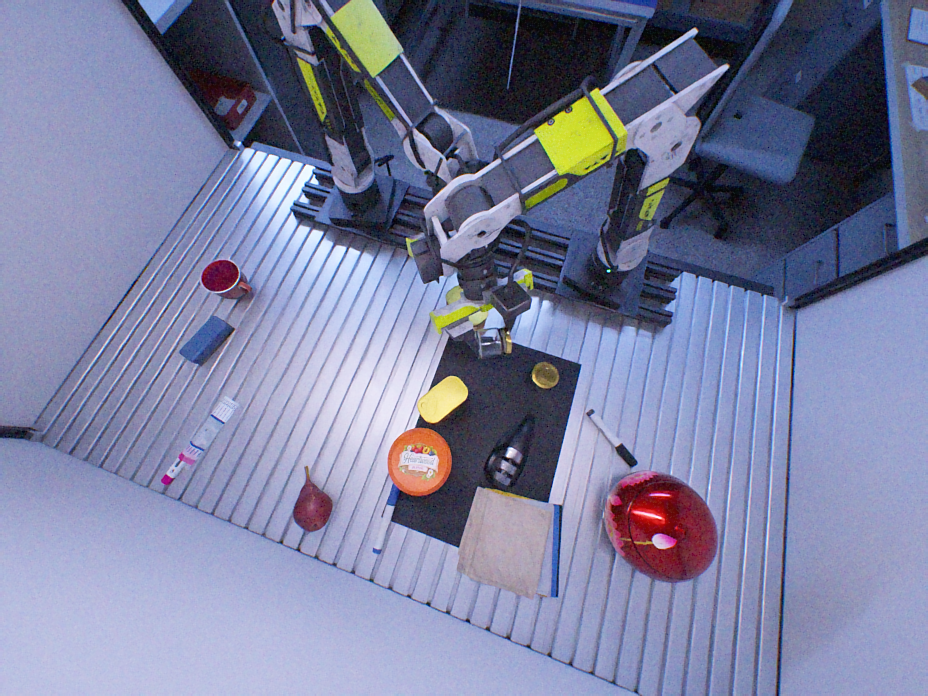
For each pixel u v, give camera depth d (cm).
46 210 62.2
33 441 68.5
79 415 71.1
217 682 30.8
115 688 27.0
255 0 177.2
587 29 232.2
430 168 52.2
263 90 154.9
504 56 234.9
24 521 43.2
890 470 51.5
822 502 59.2
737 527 63.8
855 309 64.4
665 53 33.2
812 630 54.5
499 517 62.7
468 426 69.4
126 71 66.8
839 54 165.6
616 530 56.2
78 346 73.9
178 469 66.7
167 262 82.3
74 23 58.2
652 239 188.8
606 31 242.1
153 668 29.9
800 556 59.8
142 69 69.2
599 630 60.0
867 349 60.1
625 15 139.8
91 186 67.3
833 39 172.8
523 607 60.1
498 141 211.4
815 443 63.6
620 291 73.3
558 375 66.4
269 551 59.0
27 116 56.4
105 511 52.5
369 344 76.7
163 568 44.0
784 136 150.5
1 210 57.0
